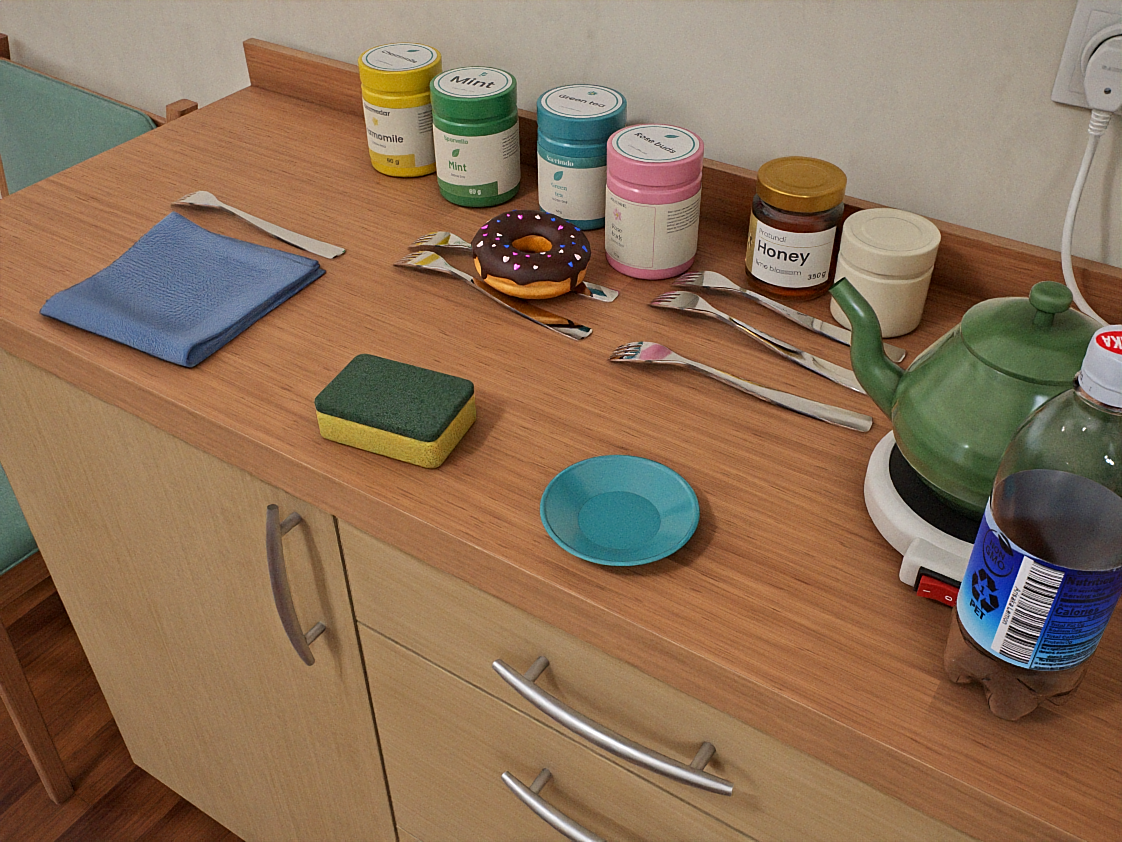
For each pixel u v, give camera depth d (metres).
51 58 1.493
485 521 0.696
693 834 0.771
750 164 0.981
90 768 1.587
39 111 1.414
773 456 0.743
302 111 1.191
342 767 1.069
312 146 1.123
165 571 1.048
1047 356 0.583
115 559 1.105
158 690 1.253
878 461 0.693
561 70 1.039
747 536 0.684
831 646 0.616
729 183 0.968
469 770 0.915
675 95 0.985
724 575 0.659
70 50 1.459
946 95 0.852
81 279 0.926
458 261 0.944
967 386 0.601
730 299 0.895
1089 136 0.810
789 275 0.872
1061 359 0.581
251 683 1.082
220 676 1.119
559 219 0.913
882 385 0.669
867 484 0.691
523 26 1.036
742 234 0.977
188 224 0.965
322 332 0.862
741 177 0.958
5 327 0.887
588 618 0.653
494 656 0.791
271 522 0.813
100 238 0.979
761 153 0.969
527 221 0.910
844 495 0.712
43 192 1.049
